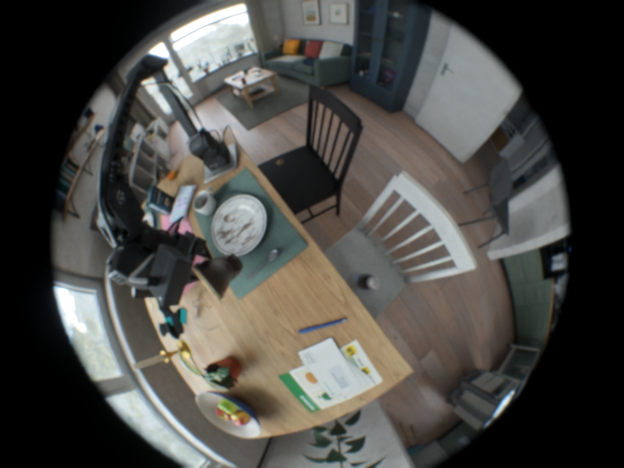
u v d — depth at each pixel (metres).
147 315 0.693
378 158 1.404
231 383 0.311
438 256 1.146
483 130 0.731
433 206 0.364
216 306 0.453
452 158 1.386
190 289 0.470
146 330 0.600
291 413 0.340
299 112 1.649
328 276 0.457
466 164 1.361
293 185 0.866
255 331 0.429
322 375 0.378
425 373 0.883
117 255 0.110
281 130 1.575
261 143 1.544
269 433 0.302
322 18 0.759
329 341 0.406
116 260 0.105
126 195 0.118
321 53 1.320
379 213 1.270
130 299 0.603
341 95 1.730
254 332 0.428
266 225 0.502
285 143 1.515
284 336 0.422
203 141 0.400
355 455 0.262
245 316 0.442
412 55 0.648
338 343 0.407
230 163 0.569
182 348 0.401
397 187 0.434
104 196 0.078
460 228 1.181
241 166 0.573
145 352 0.466
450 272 0.411
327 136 0.688
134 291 0.250
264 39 1.351
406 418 0.722
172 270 0.134
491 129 0.635
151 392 0.240
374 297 0.703
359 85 1.541
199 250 0.249
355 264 0.747
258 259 0.478
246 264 0.477
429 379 0.851
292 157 0.915
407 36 0.400
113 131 0.065
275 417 0.334
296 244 0.481
